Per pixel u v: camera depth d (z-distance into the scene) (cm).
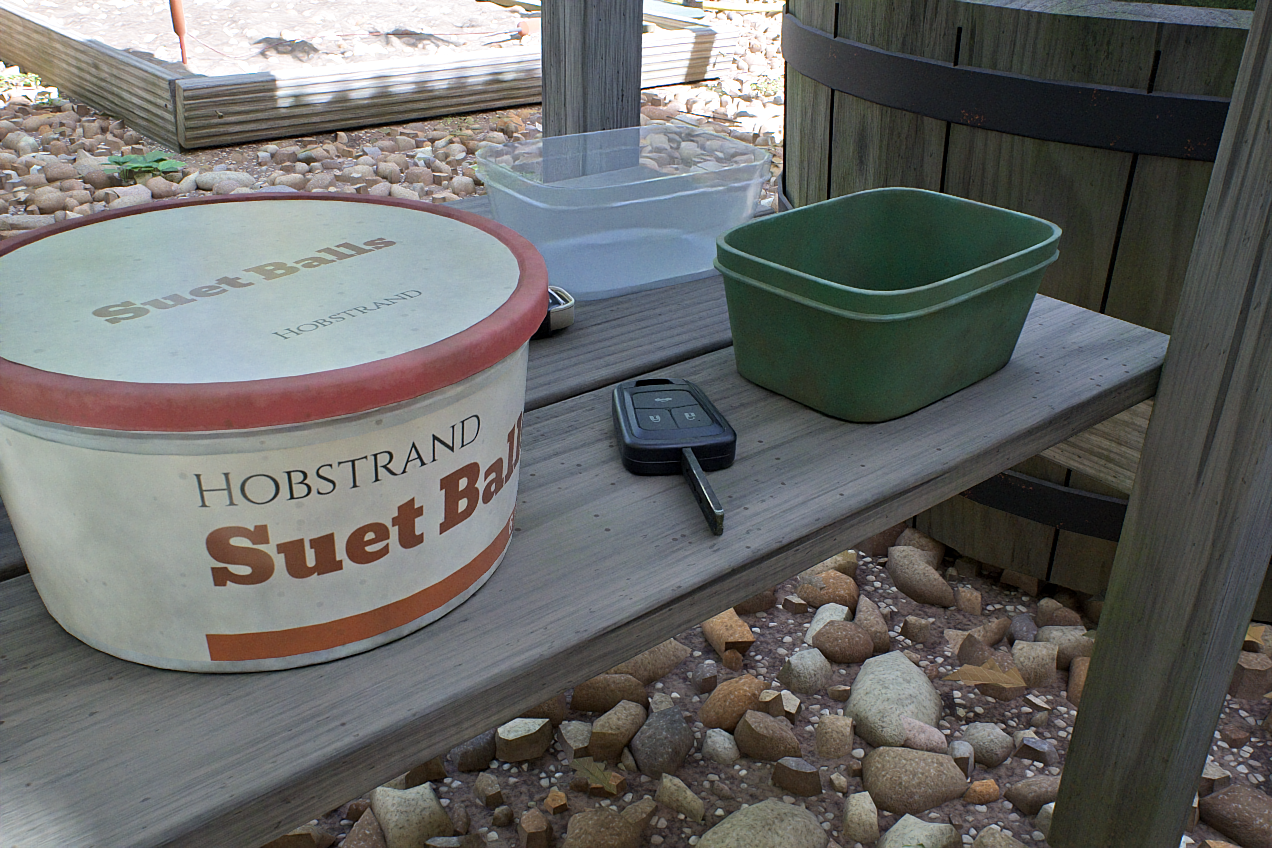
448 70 206.6
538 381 46.9
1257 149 44.1
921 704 72.1
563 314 50.9
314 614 29.7
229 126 186.9
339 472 27.9
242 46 226.9
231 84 182.8
